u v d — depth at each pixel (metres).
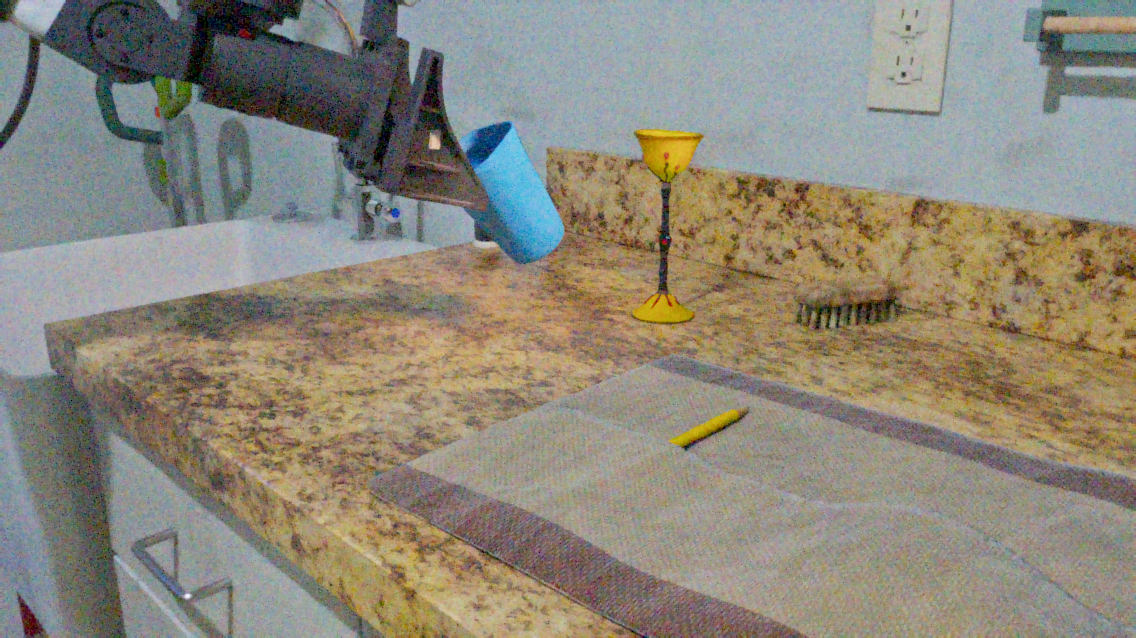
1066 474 0.544
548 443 0.571
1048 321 0.776
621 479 0.521
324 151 1.594
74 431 0.897
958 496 0.521
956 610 0.389
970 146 0.813
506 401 0.652
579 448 0.564
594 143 1.135
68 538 0.926
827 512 0.486
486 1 1.223
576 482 0.517
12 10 0.550
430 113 0.662
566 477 0.525
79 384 0.773
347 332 0.795
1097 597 0.429
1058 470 0.549
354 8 1.444
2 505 1.043
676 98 1.032
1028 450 0.580
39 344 1.367
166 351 0.749
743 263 0.987
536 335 0.789
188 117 1.963
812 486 0.532
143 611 0.864
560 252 1.070
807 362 0.728
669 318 0.821
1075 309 0.759
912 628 0.386
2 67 1.796
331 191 1.604
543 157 1.205
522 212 0.727
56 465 0.897
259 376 0.697
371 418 0.624
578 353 0.746
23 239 1.884
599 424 0.595
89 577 0.948
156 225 2.056
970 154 0.814
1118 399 0.658
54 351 0.808
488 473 0.537
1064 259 0.757
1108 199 0.743
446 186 0.686
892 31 0.836
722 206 0.992
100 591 0.959
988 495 0.522
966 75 0.803
